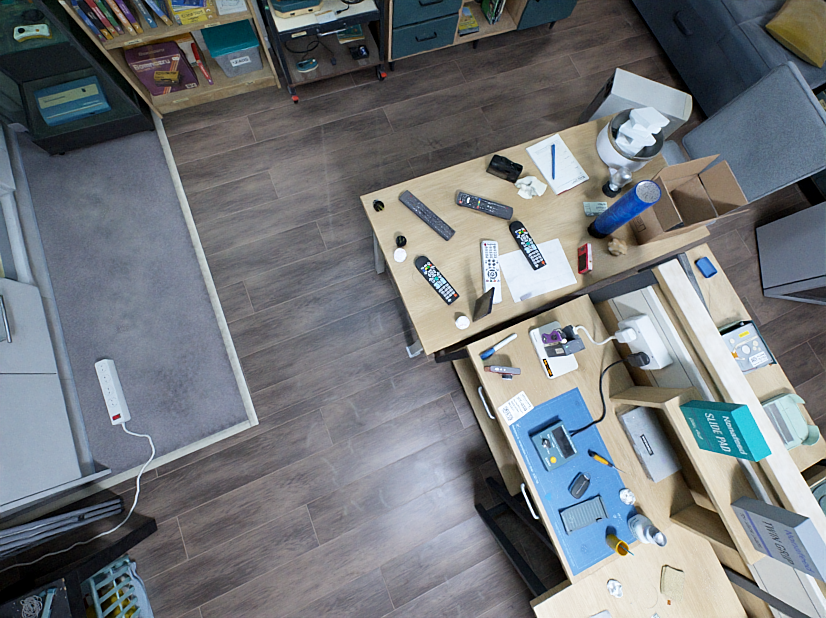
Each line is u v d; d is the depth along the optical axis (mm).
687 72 2249
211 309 1725
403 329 1796
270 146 1952
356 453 1643
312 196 1910
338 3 1683
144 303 1700
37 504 1478
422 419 1706
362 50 1937
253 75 1939
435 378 1756
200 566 1485
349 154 1988
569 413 1003
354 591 1520
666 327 862
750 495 787
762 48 1900
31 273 1596
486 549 1607
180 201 1829
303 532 1550
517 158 1224
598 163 1253
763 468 758
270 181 1905
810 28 1817
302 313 1764
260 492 1569
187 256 1771
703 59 2141
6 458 1156
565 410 1004
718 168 1090
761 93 1327
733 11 1950
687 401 822
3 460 1145
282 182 1911
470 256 1124
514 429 978
